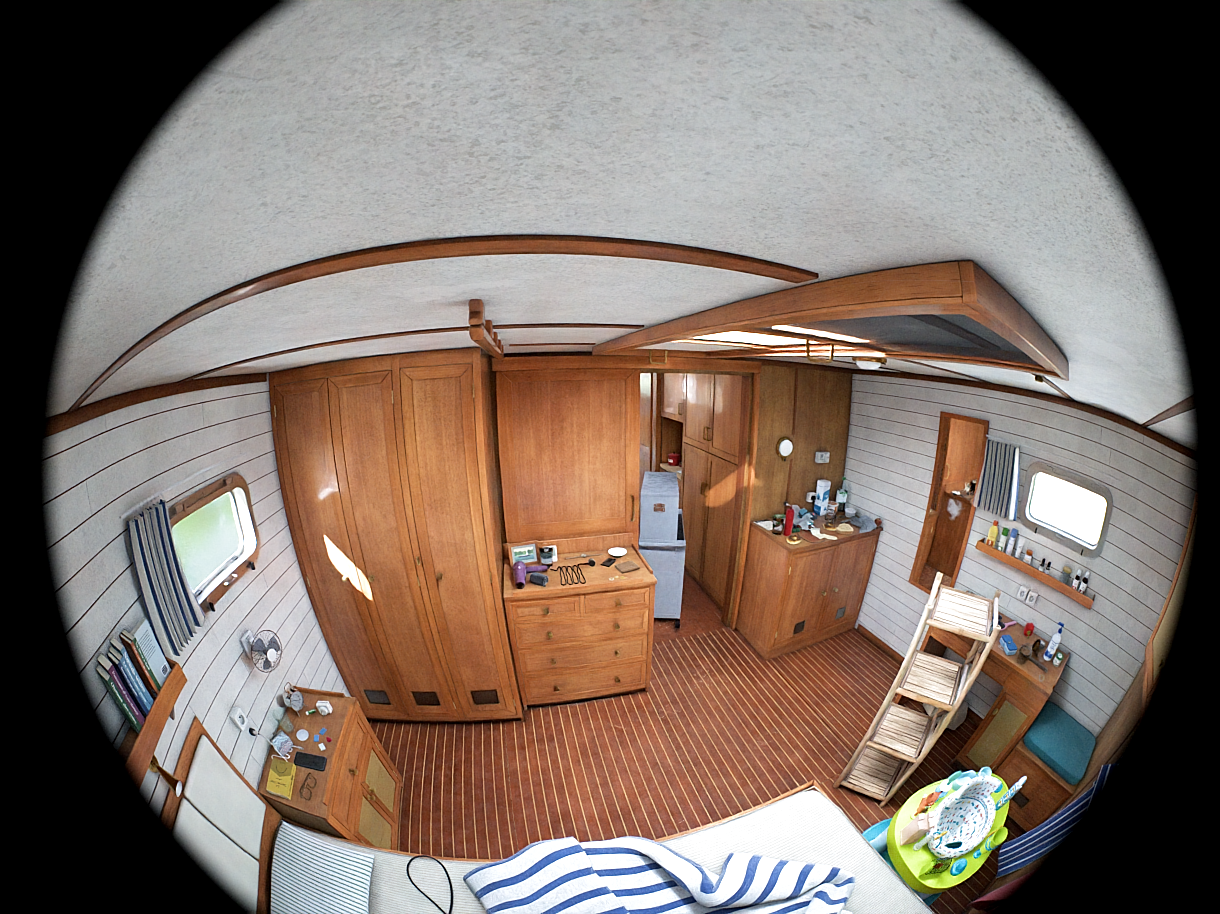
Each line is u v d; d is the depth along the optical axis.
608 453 2.277
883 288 0.302
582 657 2.027
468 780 1.477
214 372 0.711
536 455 2.173
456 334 0.980
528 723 1.943
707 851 0.760
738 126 0.126
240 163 0.063
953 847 0.511
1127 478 0.483
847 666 2.259
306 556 1.421
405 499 1.505
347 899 0.263
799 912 0.415
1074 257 0.077
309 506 1.388
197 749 0.289
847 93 0.078
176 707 0.305
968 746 1.058
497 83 0.092
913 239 0.205
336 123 0.082
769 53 0.069
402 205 0.190
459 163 0.154
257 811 0.385
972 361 0.585
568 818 1.324
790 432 2.615
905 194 0.145
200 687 0.488
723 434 2.954
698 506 3.465
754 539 2.624
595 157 0.165
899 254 0.245
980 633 0.888
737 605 2.800
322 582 1.471
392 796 1.142
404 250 0.265
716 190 0.201
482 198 0.205
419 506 1.527
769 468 2.635
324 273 0.267
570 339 1.345
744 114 0.115
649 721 1.990
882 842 0.762
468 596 1.677
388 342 0.974
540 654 1.957
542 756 1.709
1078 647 0.681
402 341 0.998
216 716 0.505
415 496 1.514
